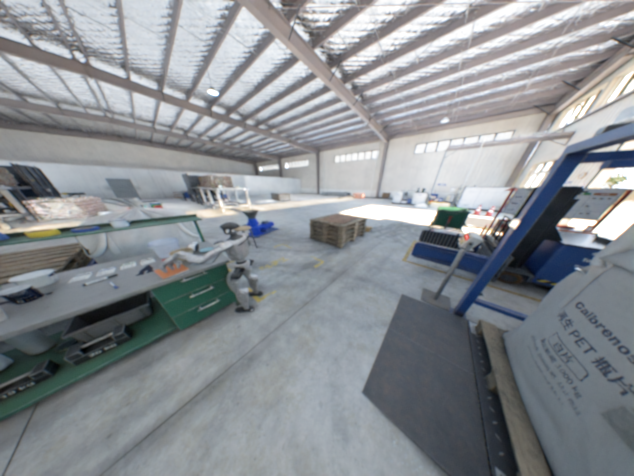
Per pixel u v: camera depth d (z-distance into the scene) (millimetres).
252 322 1404
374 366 1072
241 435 770
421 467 689
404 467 689
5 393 781
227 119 11476
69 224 4558
